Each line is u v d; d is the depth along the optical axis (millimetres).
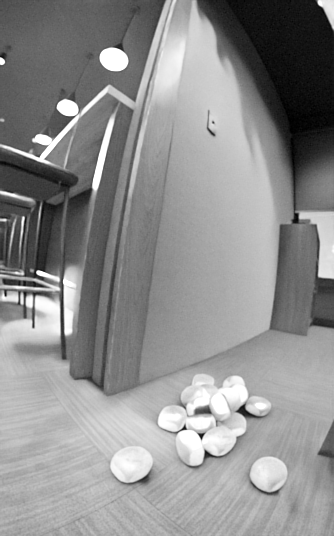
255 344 1307
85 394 549
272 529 168
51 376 603
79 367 632
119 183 673
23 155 600
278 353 1129
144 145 611
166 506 230
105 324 623
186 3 720
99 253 675
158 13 1381
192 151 811
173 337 788
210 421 424
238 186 1146
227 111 1046
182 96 748
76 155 1119
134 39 1728
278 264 1872
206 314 953
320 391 641
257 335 1567
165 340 755
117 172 700
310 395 618
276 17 1179
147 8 1327
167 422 439
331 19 273
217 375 804
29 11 1197
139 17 1437
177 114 732
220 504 233
